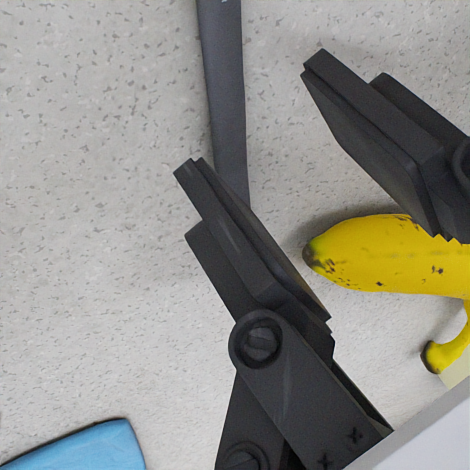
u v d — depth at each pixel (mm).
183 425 272
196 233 121
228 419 99
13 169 139
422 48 170
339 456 82
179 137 154
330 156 185
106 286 182
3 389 196
